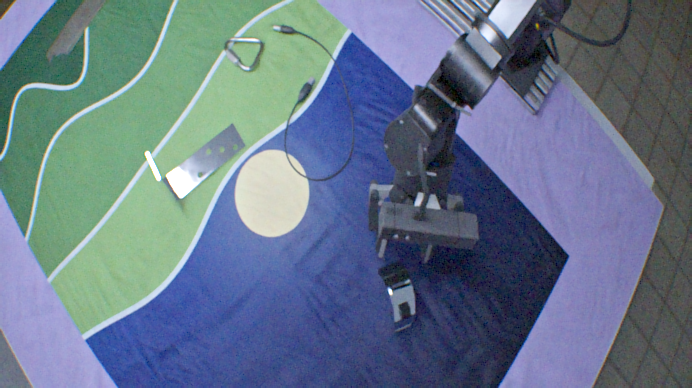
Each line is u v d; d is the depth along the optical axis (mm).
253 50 833
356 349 714
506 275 761
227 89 810
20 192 728
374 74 838
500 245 774
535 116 847
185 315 706
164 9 846
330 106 815
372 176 788
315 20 859
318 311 725
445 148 558
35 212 722
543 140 835
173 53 821
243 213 755
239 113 799
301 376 697
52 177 742
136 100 792
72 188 741
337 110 814
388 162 797
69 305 688
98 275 707
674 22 2159
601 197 816
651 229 809
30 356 656
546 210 799
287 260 742
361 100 823
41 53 805
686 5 2227
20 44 808
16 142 752
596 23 2055
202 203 754
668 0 2205
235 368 692
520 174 812
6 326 663
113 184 749
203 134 785
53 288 692
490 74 476
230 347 699
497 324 739
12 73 789
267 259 740
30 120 766
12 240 704
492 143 823
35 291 687
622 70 1996
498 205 793
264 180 772
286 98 813
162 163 766
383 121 815
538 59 835
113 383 665
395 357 715
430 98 496
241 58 827
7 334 659
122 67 808
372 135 807
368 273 746
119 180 752
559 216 798
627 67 2006
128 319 694
